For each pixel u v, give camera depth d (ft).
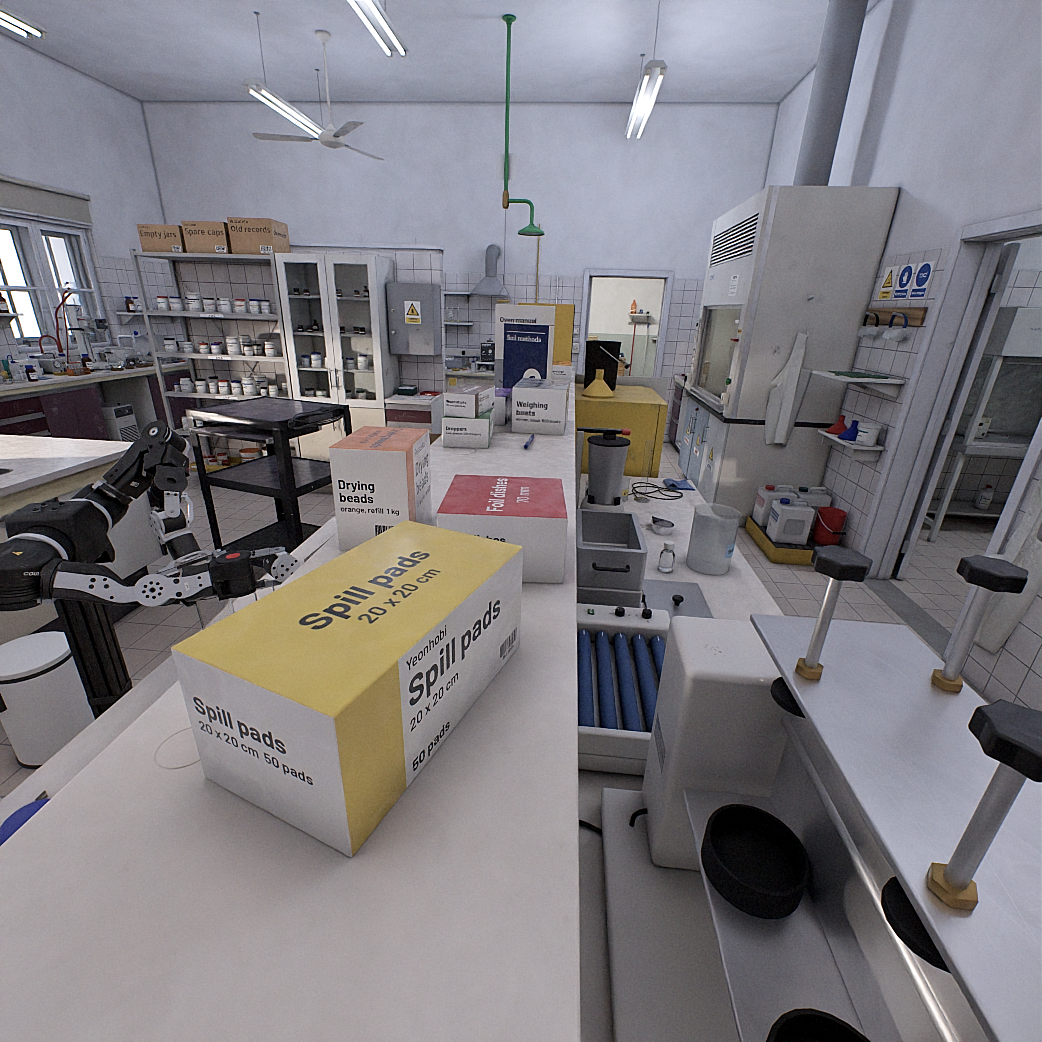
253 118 20.287
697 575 5.182
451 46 15.296
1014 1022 0.734
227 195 21.399
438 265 14.212
